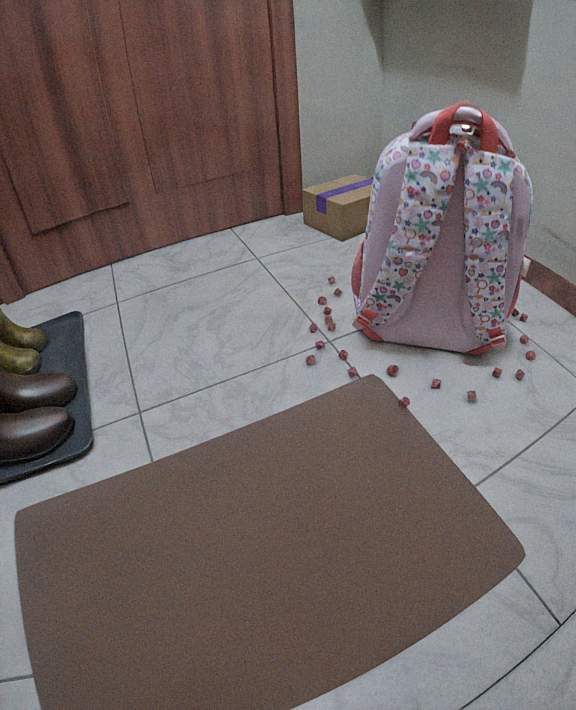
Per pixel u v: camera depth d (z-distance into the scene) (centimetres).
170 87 86.3
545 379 67.8
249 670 36.2
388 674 35.4
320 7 87.9
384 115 118.7
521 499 50.7
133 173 97.3
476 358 73.4
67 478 57.5
